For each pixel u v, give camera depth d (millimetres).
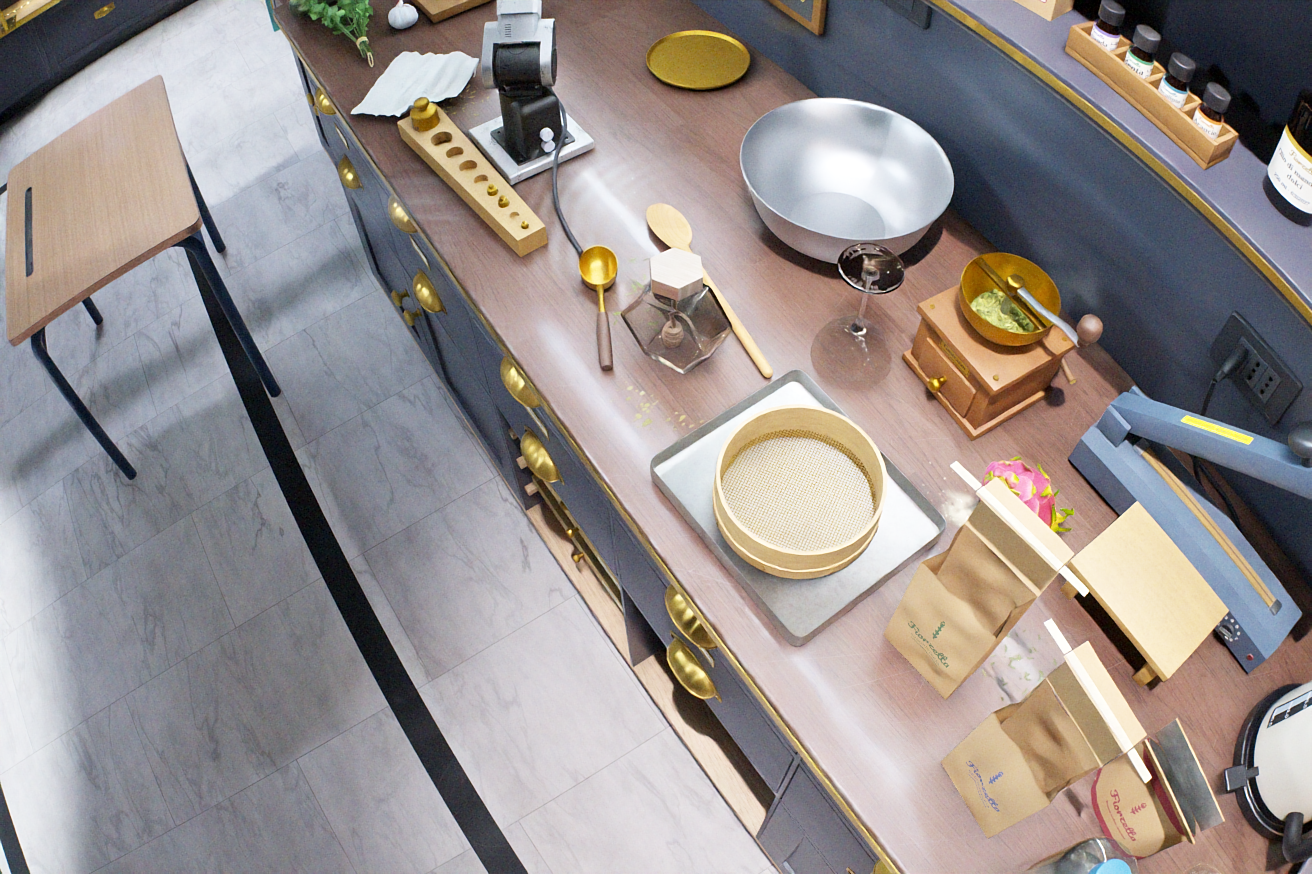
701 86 1328
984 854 787
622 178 1236
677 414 1039
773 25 1326
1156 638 829
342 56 1421
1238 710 843
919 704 867
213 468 2050
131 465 2019
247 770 1684
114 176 1717
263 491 2019
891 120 1157
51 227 1649
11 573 1888
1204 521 888
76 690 1745
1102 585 860
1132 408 910
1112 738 657
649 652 1703
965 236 1184
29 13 2649
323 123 1798
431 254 1404
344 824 1638
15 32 2672
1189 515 896
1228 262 840
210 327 2274
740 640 904
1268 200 636
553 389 1057
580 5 1474
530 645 1839
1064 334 976
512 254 1165
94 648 1802
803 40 1286
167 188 1677
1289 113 666
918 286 1137
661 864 1615
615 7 1469
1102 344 1086
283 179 2568
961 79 1060
